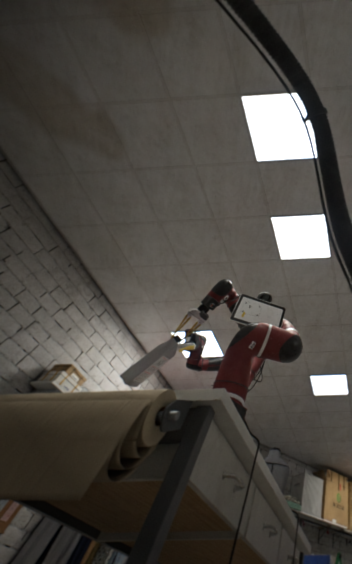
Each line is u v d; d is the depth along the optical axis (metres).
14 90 2.151
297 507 4.800
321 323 3.542
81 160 2.438
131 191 2.591
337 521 5.267
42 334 2.632
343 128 2.297
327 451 5.492
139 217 2.736
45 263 2.687
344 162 2.448
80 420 0.617
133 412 0.627
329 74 2.094
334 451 5.491
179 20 1.924
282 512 1.274
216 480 0.817
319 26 1.942
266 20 0.357
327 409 4.651
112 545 1.288
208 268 3.072
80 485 0.514
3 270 2.371
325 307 3.391
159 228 2.803
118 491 0.771
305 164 2.457
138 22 1.930
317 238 2.858
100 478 0.549
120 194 2.607
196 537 0.970
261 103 2.193
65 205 2.667
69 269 2.904
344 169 2.481
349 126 2.289
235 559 1.193
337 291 3.253
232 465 0.914
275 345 1.144
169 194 2.607
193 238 2.865
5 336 2.361
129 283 3.186
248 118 2.251
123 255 2.977
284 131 2.304
